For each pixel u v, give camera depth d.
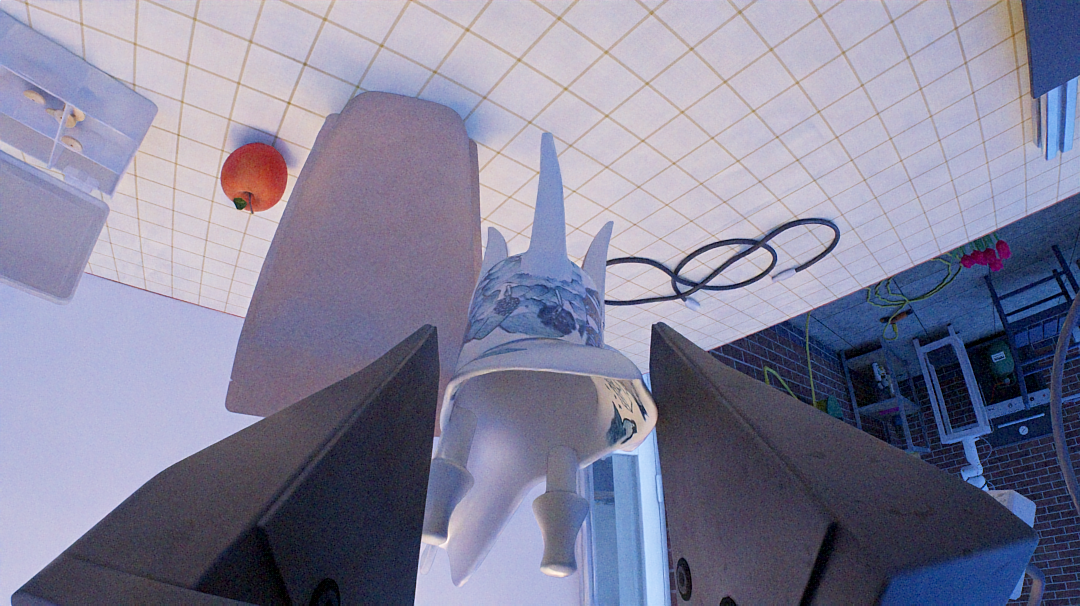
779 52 0.305
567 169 0.432
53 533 0.419
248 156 0.347
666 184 0.451
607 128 0.386
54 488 0.440
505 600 0.802
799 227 0.512
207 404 0.621
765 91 0.341
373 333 0.286
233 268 0.567
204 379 0.631
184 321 0.639
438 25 0.293
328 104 0.348
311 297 0.275
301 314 0.272
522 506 0.912
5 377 0.439
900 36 0.276
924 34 0.270
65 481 0.452
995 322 3.141
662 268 0.581
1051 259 2.172
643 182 0.449
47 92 0.277
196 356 0.634
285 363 0.261
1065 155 0.360
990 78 0.294
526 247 0.550
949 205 0.458
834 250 0.557
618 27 0.297
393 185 0.315
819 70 0.316
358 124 0.323
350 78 0.327
